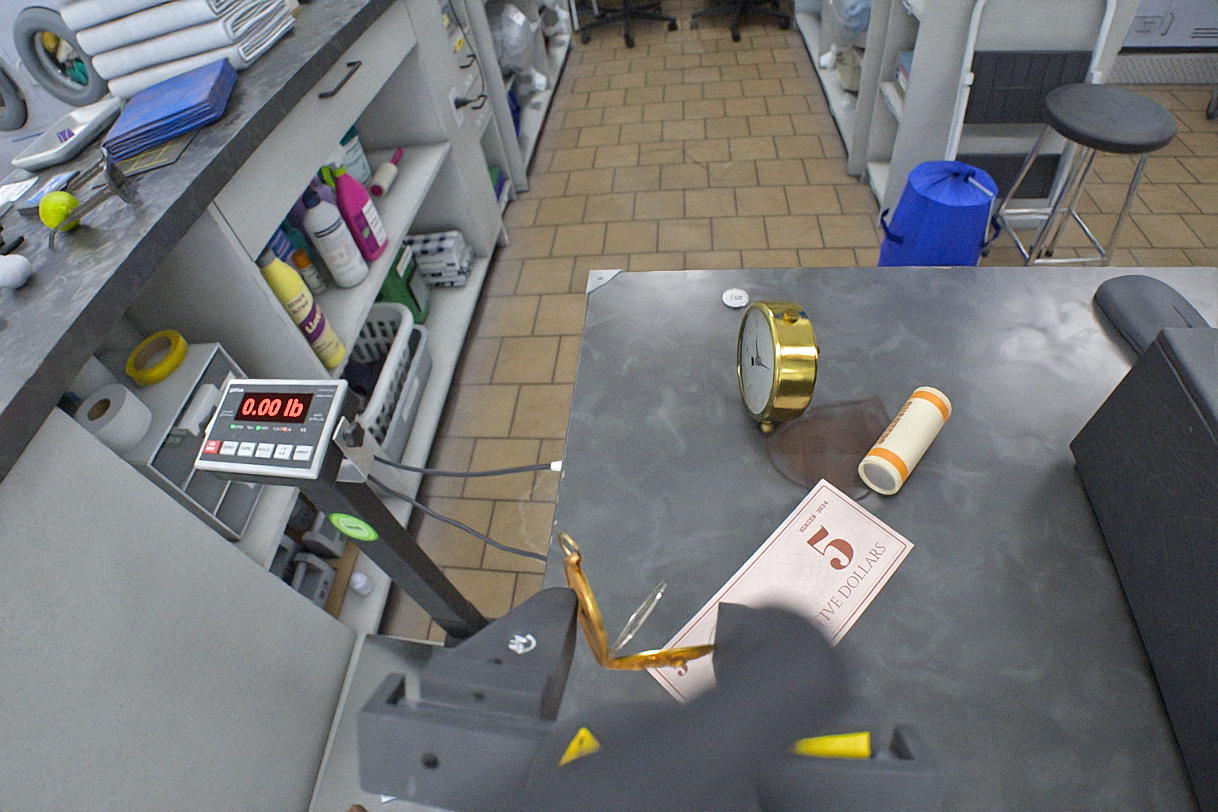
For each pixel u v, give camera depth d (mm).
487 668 160
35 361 591
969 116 1614
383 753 144
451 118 1767
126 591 706
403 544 838
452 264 1979
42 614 592
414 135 1762
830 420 380
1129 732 241
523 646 185
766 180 2350
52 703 594
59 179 898
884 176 2098
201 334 1100
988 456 344
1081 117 1304
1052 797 233
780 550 334
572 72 3308
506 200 2412
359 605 1372
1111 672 259
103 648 666
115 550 693
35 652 581
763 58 3075
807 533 337
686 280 484
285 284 1052
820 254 2032
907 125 1751
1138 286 377
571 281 2146
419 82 1622
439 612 1026
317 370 1147
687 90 2947
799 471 362
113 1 989
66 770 602
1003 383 374
